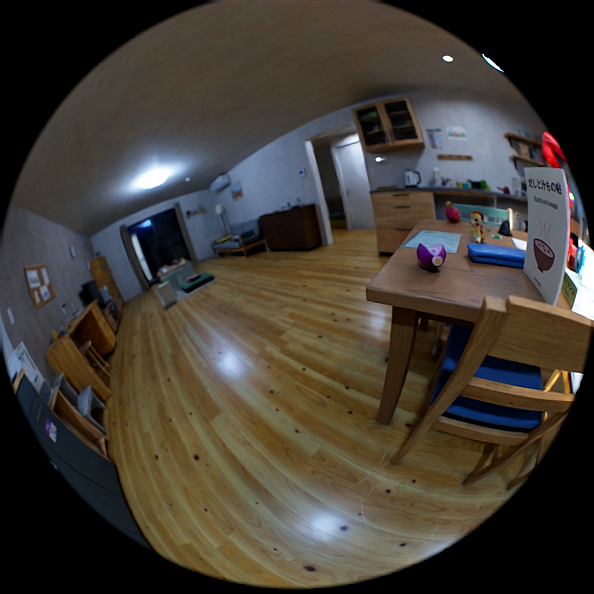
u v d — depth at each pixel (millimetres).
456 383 189
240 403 907
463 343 415
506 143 581
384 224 2086
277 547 168
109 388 1030
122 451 489
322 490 421
